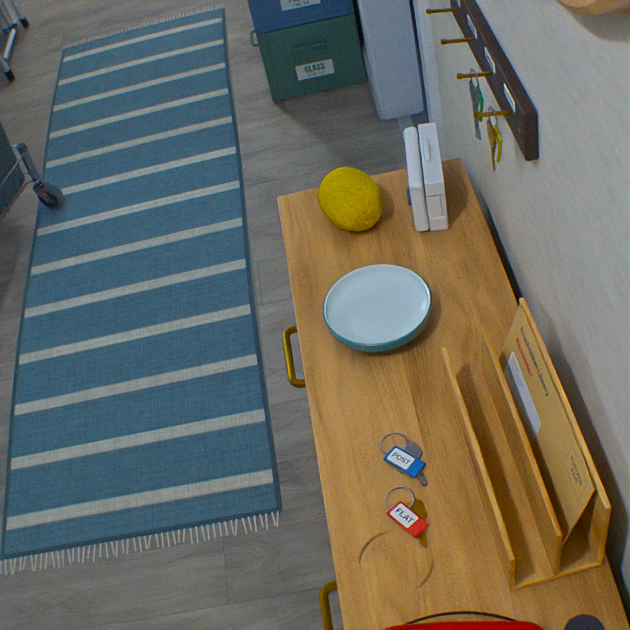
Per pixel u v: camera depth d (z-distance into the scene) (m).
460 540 0.875
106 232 2.551
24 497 1.994
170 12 3.361
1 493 2.015
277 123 2.748
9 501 1.994
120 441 2.054
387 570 0.868
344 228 1.161
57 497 1.980
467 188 1.204
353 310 1.090
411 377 1.017
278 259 2.355
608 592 0.808
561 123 0.753
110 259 2.472
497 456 0.920
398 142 2.584
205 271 2.371
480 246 1.130
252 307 2.257
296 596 1.731
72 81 3.152
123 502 1.942
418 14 1.331
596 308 0.776
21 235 2.622
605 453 0.846
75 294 2.405
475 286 1.088
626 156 0.603
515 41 0.843
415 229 1.170
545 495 0.795
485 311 1.060
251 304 2.264
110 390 2.160
